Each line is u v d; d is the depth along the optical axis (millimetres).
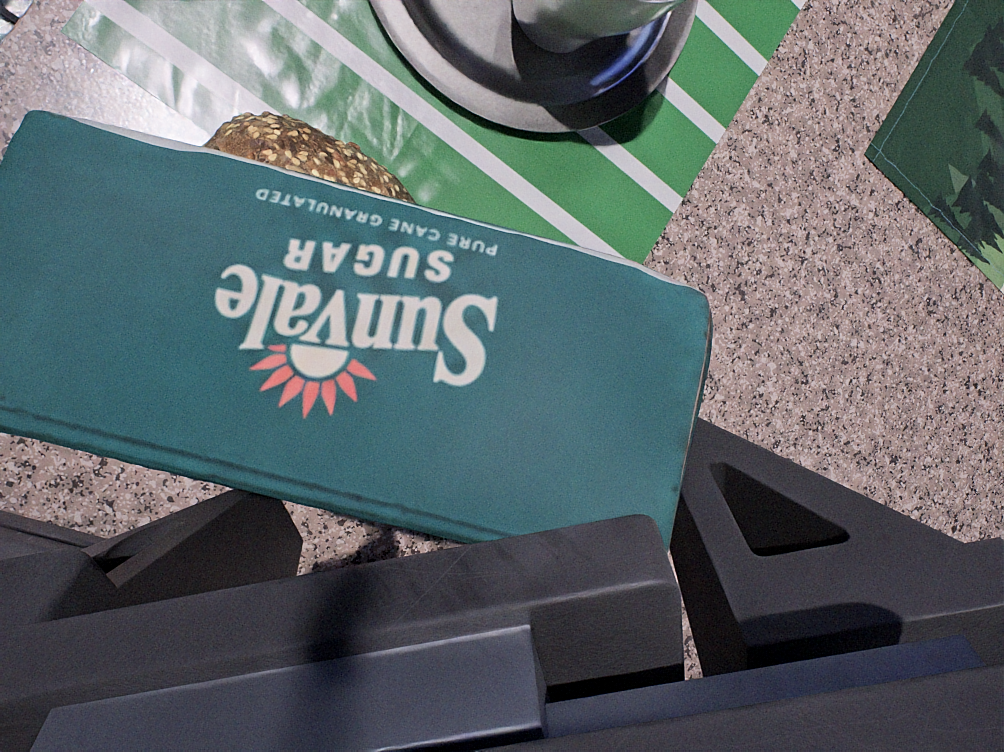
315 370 76
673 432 78
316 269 77
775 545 93
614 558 52
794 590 74
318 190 80
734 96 380
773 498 88
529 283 79
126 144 80
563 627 52
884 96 412
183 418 74
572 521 75
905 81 415
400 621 51
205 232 77
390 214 80
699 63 372
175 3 296
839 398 420
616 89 350
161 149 80
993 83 434
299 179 80
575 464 77
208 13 300
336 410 75
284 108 312
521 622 51
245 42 305
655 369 79
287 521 115
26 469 295
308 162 283
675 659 55
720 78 377
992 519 467
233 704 50
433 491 75
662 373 79
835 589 73
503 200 346
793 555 78
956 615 69
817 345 412
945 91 423
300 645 51
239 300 77
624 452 78
